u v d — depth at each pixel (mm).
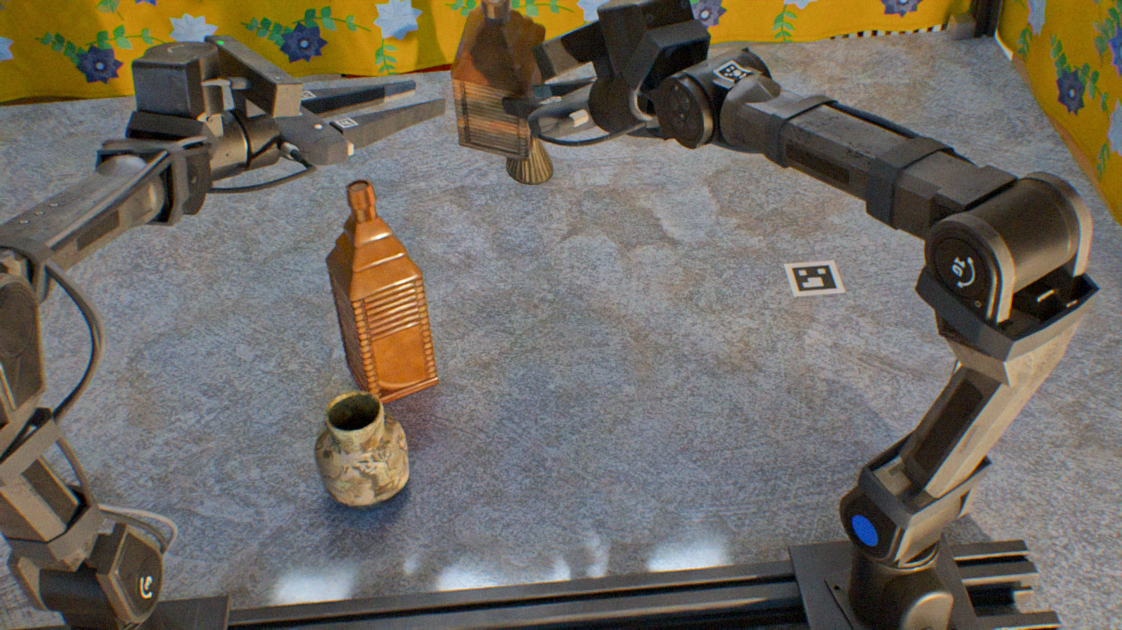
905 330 1430
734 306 1474
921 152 858
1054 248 799
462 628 1121
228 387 1415
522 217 1619
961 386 876
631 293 1500
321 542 1247
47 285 861
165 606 1142
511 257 1560
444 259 1564
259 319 1497
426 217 1629
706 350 1422
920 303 1463
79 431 1375
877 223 1575
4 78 1868
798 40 1905
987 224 784
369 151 1746
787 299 1479
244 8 1819
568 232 1592
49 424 851
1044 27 1740
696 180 1660
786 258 1534
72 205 924
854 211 1595
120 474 1326
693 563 1207
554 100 1157
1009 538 1211
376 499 1251
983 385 857
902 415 1335
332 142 1143
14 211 1682
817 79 1827
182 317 1507
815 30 1896
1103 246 1522
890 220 866
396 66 1887
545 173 1668
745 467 1292
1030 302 848
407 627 1120
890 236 1555
